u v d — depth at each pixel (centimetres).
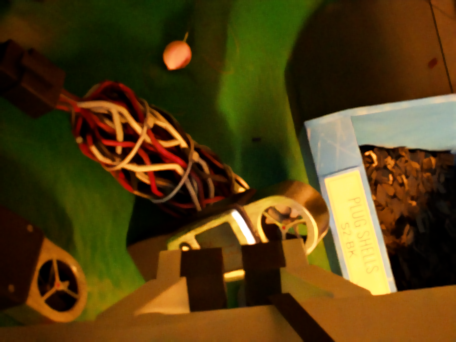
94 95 51.5
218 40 69.7
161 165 52.4
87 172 52.7
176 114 62.0
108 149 50.5
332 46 86.7
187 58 61.7
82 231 50.7
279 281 18.8
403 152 86.9
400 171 83.6
